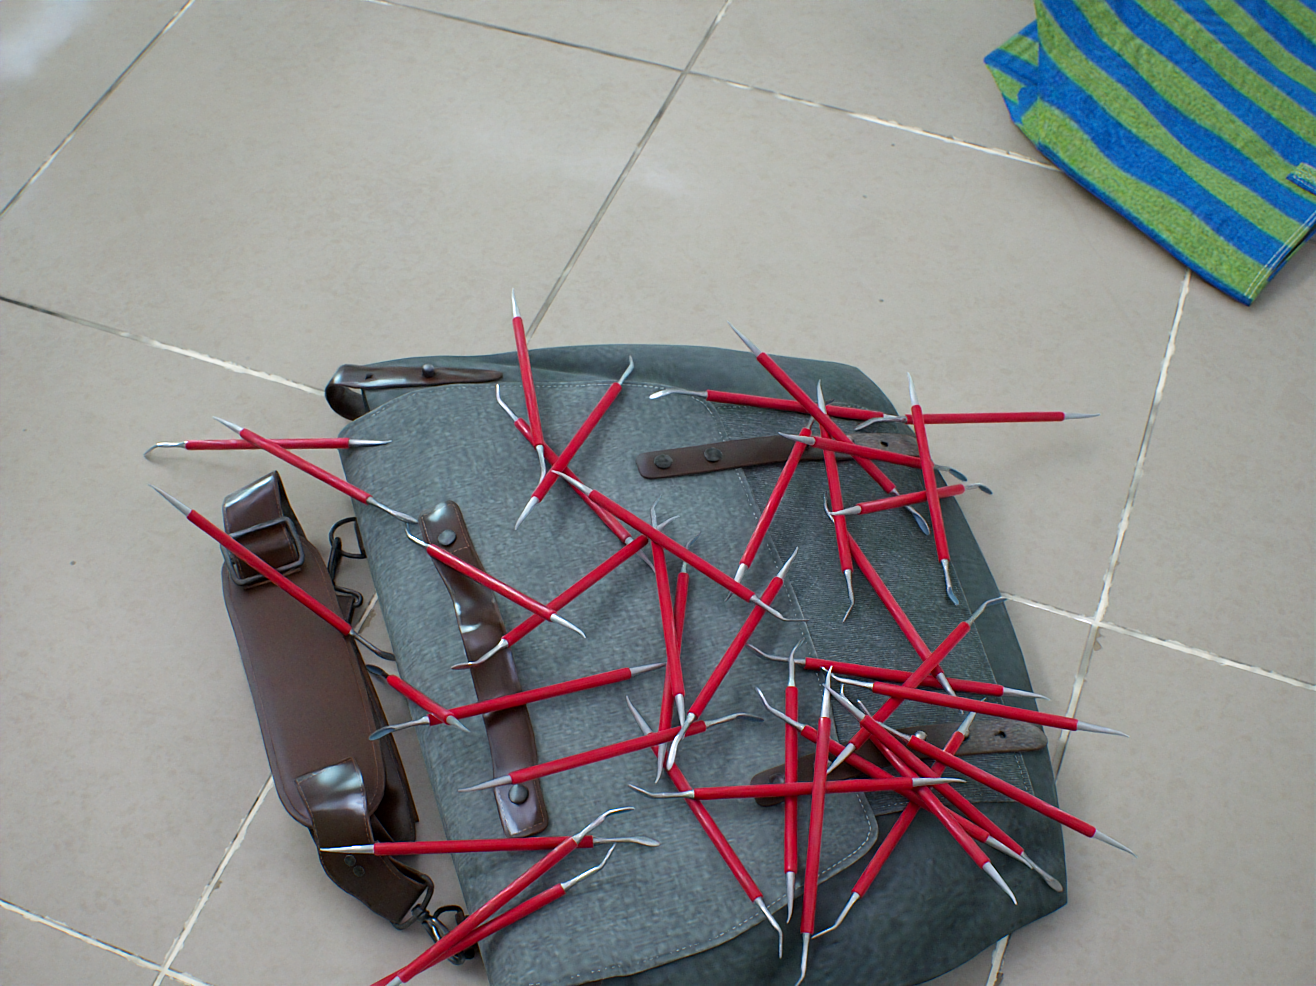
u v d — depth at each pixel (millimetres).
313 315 1387
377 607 1223
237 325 1379
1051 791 1123
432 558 1179
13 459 1293
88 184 1475
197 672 1187
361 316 1388
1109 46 1528
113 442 1305
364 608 1223
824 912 1042
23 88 1551
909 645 1156
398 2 1633
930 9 1649
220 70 1569
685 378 1301
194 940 1069
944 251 1450
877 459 1232
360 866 1060
